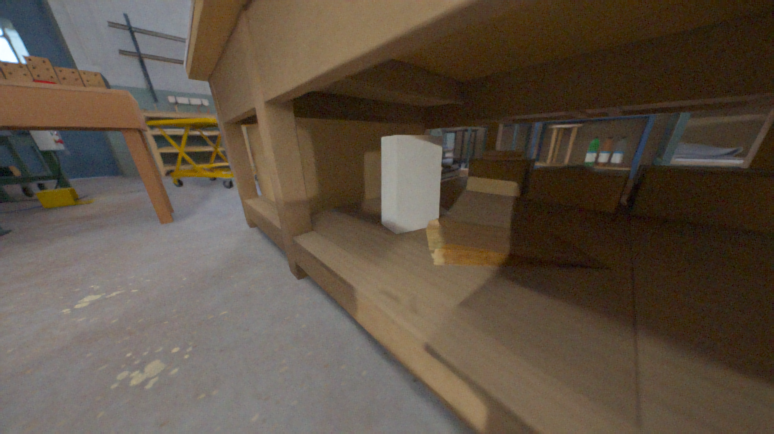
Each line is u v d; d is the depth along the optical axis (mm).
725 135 1832
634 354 257
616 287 371
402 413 328
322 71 291
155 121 1927
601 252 484
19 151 2562
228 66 620
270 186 954
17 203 1680
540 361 251
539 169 871
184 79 3211
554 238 551
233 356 423
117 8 2678
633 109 986
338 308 539
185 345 448
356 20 224
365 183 942
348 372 388
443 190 1117
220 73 711
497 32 558
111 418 330
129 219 1243
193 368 402
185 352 433
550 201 852
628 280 388
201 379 382
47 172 2091
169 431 314
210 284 644
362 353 423
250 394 358
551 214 731
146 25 2859
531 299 348
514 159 954
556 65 764
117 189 2150
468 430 307
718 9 478
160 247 888
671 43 588
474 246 439
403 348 321
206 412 335
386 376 380
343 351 428
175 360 418
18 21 2381
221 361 413
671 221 648
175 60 2947
